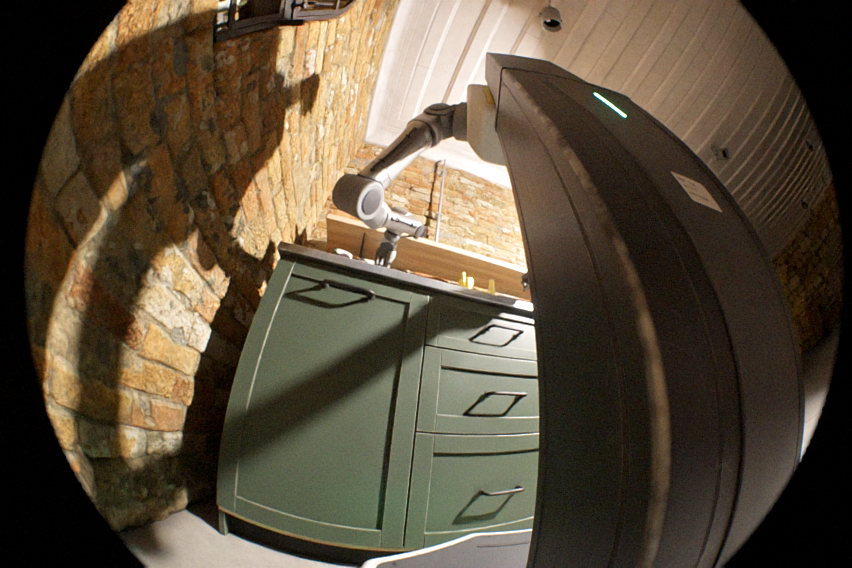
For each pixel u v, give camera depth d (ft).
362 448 1.613
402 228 2.610
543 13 3.013
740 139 3.289
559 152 0.430
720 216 0.298
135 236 0.700
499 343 2.511
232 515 0.936
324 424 1.618
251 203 2.100
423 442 1.763
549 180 0.500
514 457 1.893
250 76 1.215
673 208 0.300
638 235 0.269
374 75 4.670
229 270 1.980
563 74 1.227
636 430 0.171
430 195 6.201
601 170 0.358
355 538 1.130
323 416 1.650
